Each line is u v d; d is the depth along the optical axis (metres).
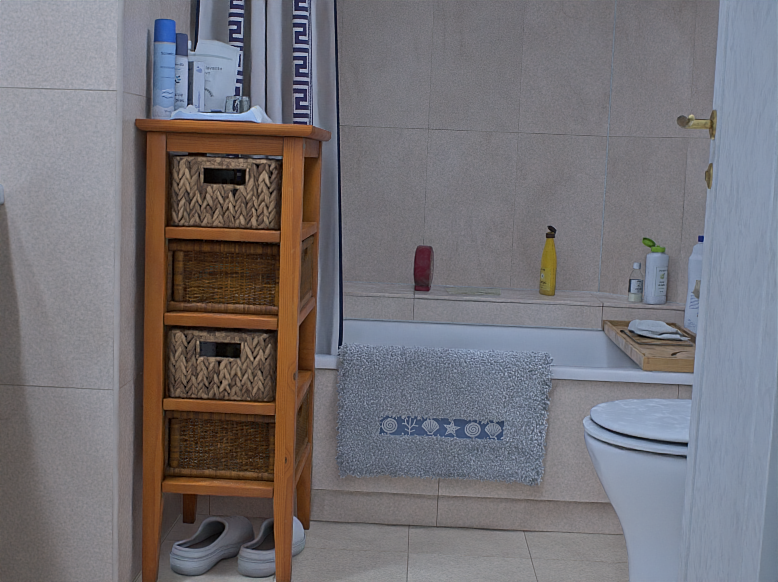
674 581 2.161
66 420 2.210
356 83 3.650
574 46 3.613
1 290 2.182
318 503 2.833
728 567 1.333
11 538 2.243
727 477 1.399
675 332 3.110
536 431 2.728
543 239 3.692
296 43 2.709
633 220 3.593
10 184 2.156
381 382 2.725
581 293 3.666
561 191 3.671
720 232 1.649
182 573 2.422
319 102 2.789
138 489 2.401
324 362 2.758
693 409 1.866
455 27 3.618
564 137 3.650
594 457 2.189
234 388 2.317
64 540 2.240
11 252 2.172
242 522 2.598
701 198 3.412
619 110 3.607
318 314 2.857
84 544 2.240
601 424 2.162
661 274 3.428
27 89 2.133
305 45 2.713
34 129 2.142
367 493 2.826
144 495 2.340
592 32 3.606
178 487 2.338
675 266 3.491
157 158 2.254
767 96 1.258
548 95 3.635
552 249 3.548
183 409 2.317
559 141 3.652
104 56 2.121
